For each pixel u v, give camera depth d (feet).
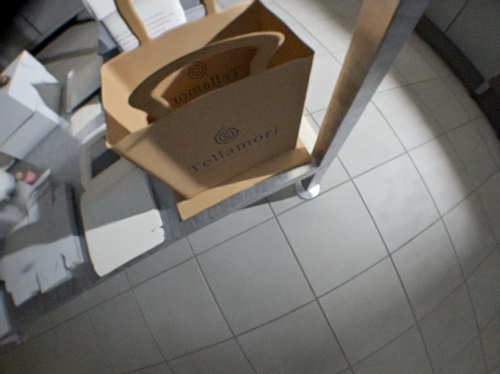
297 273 2.133
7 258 1.263
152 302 2.068
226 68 1.103
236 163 1.256
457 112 2.498
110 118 0.653
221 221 2.210
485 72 1.998
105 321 2.011
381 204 2.245
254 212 2.225
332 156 1.367
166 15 1.050
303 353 1.998
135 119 0.928
